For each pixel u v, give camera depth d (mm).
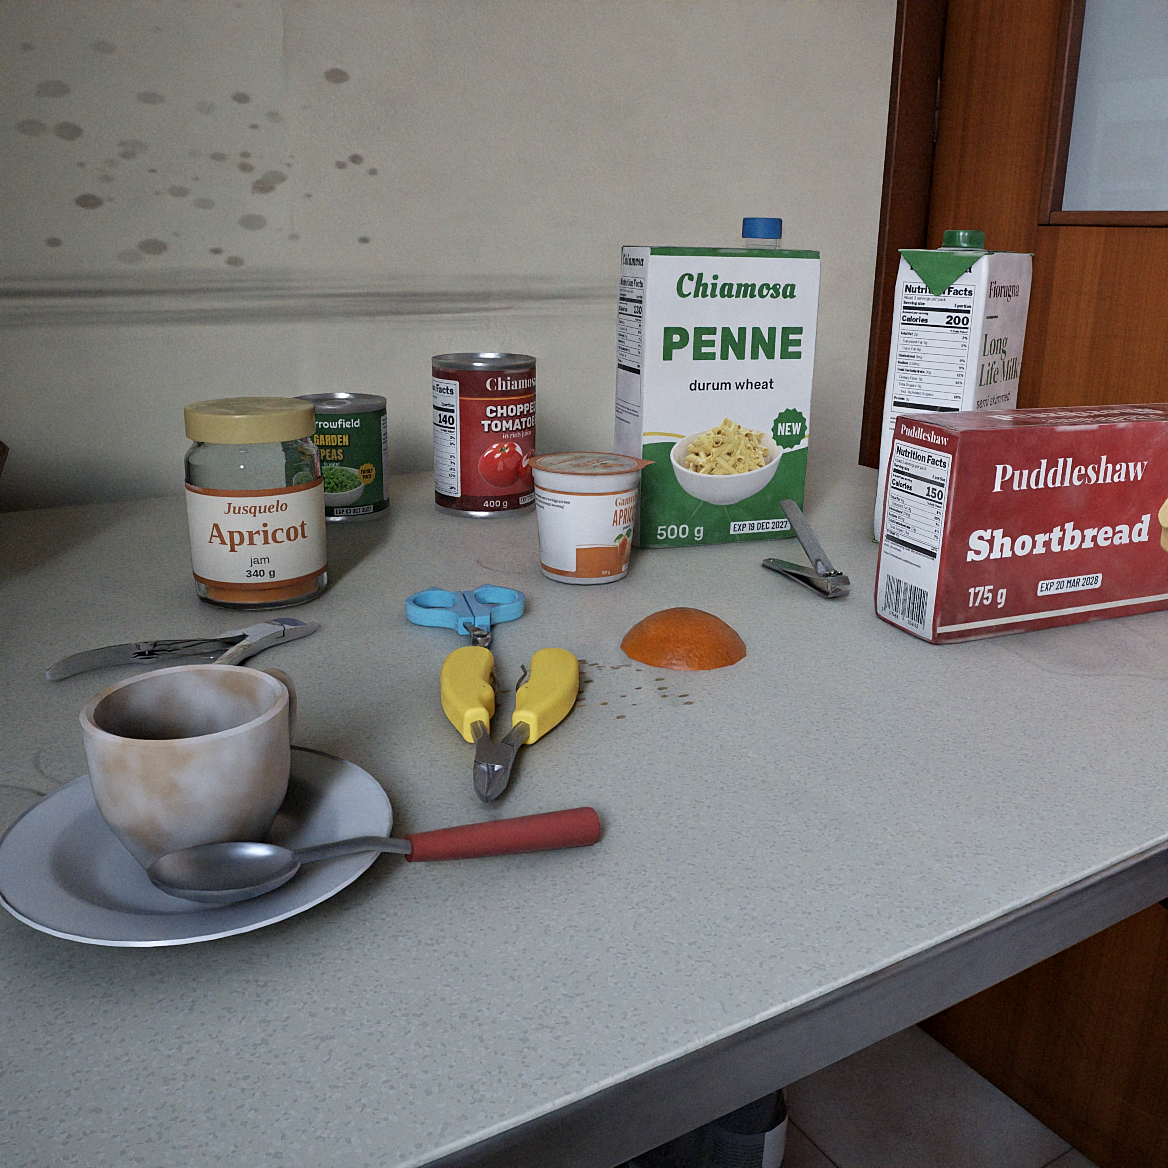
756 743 433
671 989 288
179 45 775
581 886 334
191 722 350
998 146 1084
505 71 906
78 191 767
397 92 865
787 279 679
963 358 663
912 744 434
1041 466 533
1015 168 1071
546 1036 270
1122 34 5345
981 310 651
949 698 479
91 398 809
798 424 711
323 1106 245
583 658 518
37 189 754
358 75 846
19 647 516
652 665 510
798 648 536
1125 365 1000
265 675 341
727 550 705
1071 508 549
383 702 464
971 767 415
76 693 466
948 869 346
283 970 292
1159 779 407
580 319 1006
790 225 1101
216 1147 233
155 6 760
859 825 372
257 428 545
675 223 1031
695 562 677
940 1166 1155
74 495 821
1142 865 360
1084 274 1023
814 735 441
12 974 286
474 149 910
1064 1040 1162
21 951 295
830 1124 1213
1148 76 5257
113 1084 249
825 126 1090
